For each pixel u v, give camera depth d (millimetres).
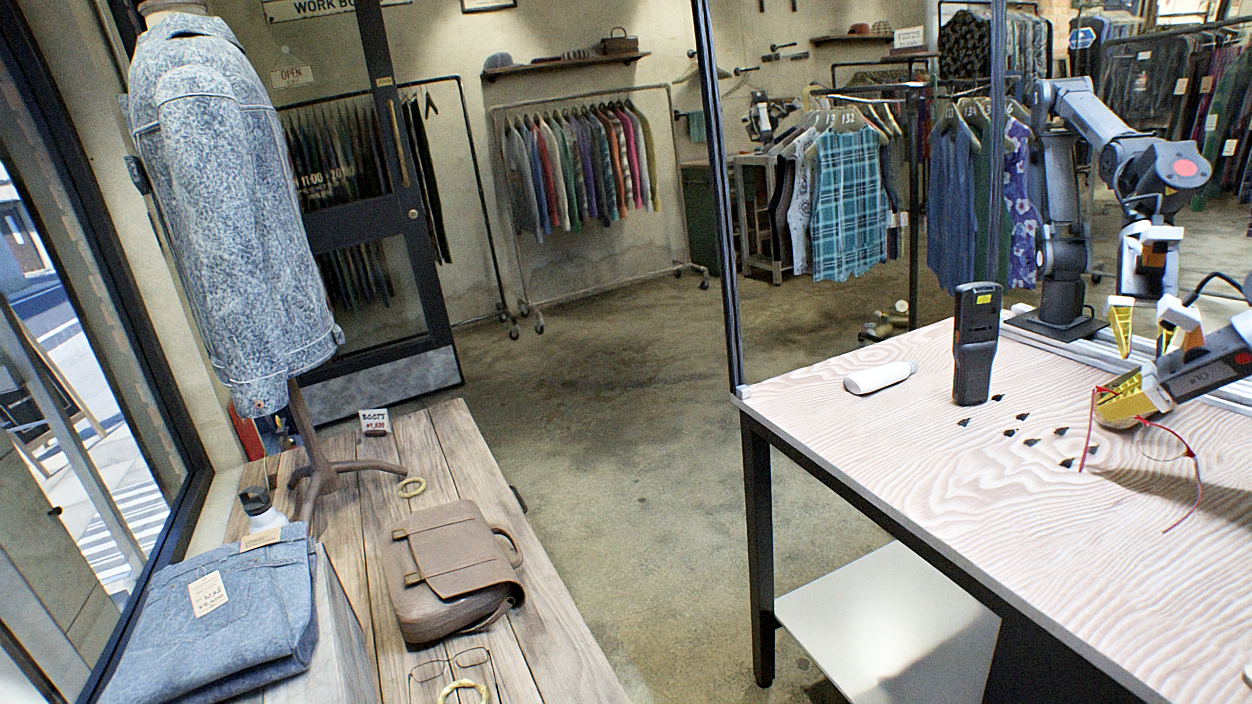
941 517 663
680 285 4353
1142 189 672
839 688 1018
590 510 2028
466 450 1577
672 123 3947
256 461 1669
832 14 4592
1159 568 529
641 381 2932
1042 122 941
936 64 5311
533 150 3383
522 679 874
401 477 1488
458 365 3137
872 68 4911
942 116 1836
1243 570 510
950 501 685
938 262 2059
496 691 857
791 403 974
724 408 2561
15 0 1173
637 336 3510
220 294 929
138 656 644
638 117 3701
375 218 2757
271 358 1002
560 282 4304
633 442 2409
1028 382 911
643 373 3016
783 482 2014
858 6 4673
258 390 991
